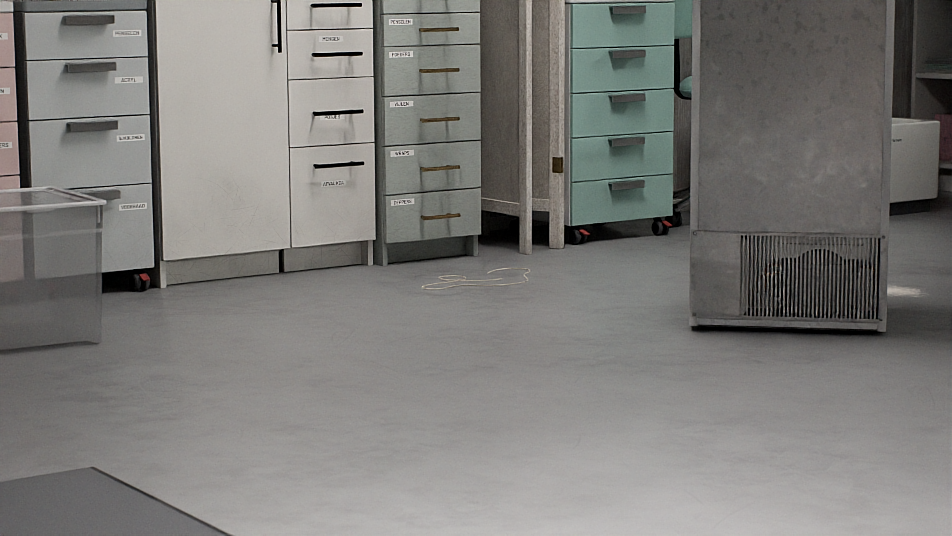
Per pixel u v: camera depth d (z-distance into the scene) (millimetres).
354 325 4783
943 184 7686
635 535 2969
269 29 5459
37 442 3589
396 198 5738
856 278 4633
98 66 5138
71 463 3431
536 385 4067
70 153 5148
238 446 3550
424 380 4124
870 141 4517
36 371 4241
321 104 5591
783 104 4543
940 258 5858
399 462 3426
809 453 3473
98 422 3749
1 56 5001
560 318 4864
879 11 4469
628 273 5597
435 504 3151
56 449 3535
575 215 6179
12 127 5043
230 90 5409
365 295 5235
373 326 4768
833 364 4268
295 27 5508
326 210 5645
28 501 3161
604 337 4604
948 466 3375
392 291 5299
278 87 5499
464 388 4041
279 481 3301
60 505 3136
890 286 5336
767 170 4574
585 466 3390
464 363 4303
